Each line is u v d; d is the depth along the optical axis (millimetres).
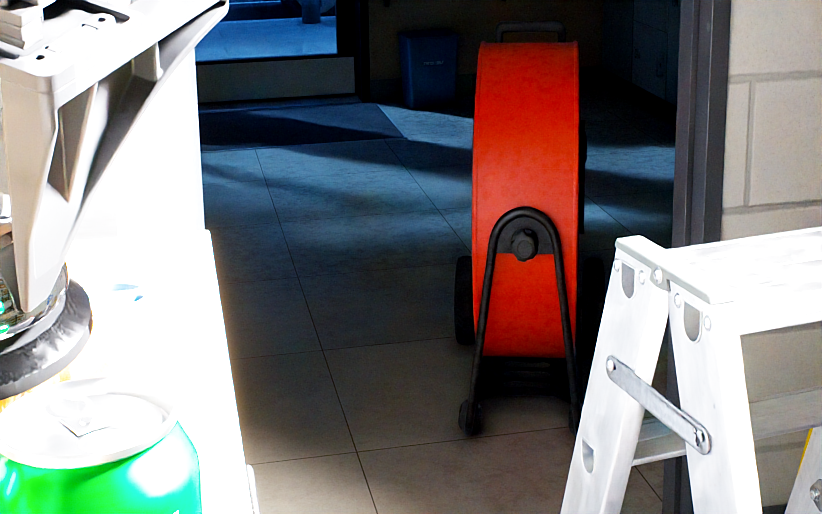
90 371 650
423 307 3717
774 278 1368
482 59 2845
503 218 2670
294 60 6549
